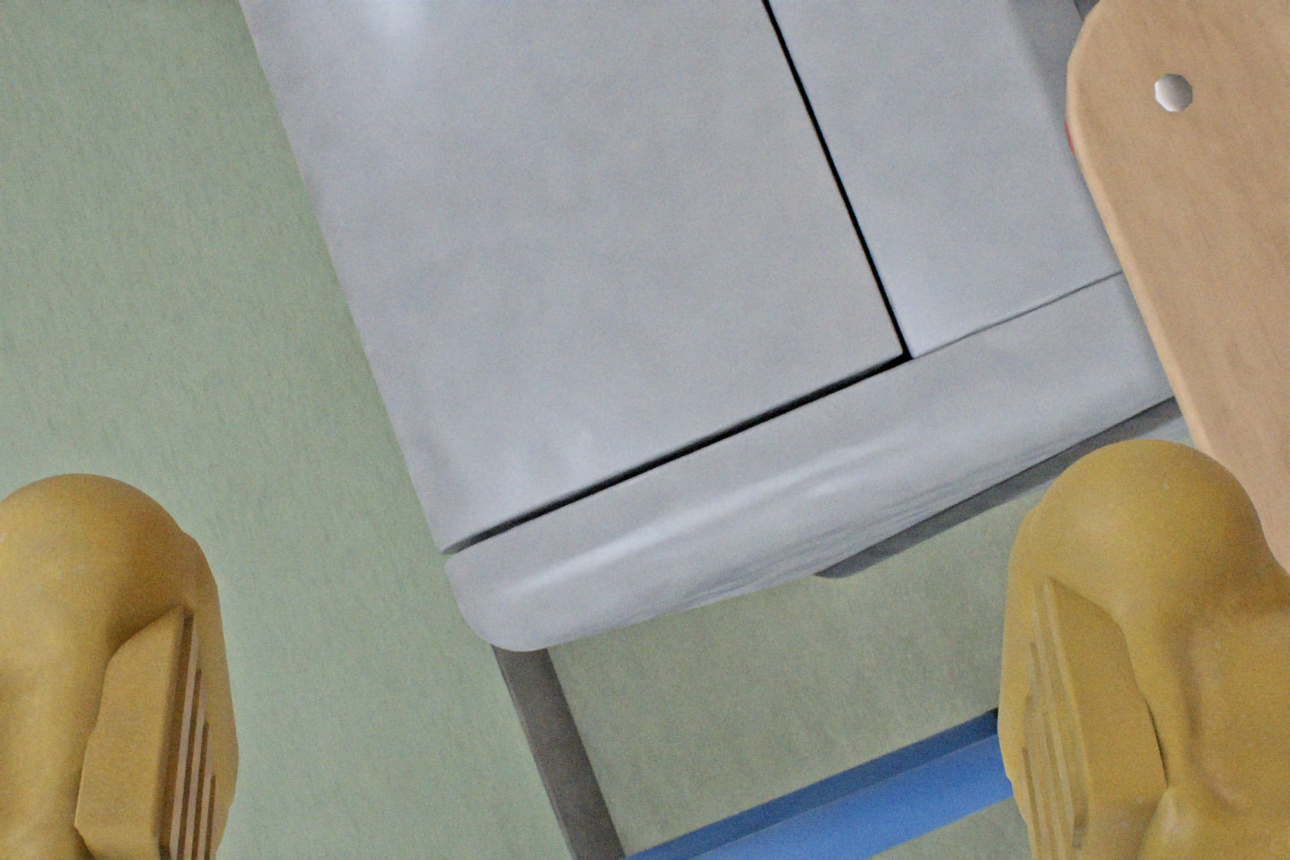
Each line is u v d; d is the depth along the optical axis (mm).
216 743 193
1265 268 683
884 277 848
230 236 3317
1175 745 167
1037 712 185
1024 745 195
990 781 1500
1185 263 680
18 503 182
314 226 3362
